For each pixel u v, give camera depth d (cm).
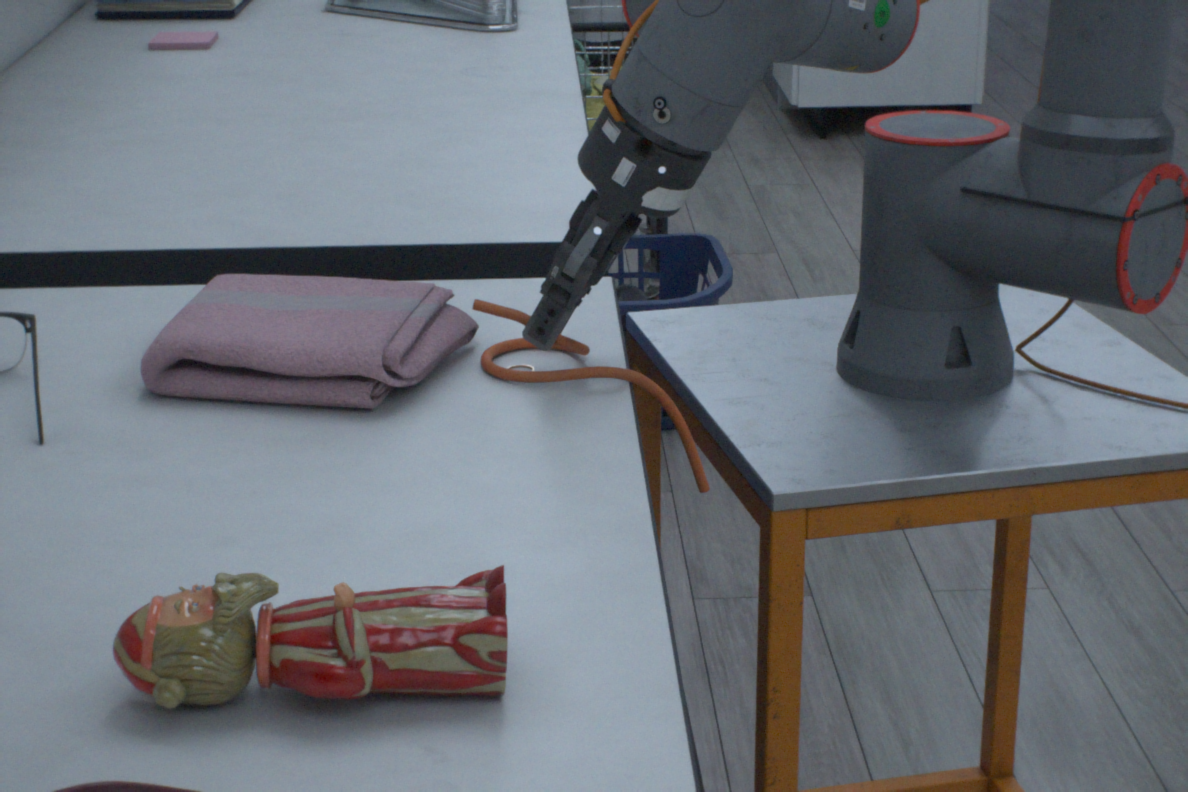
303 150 196.4
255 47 248.9
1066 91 148.6
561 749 88.2
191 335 129.3
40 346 140.8
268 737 89.4
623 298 365.3
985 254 155.4
